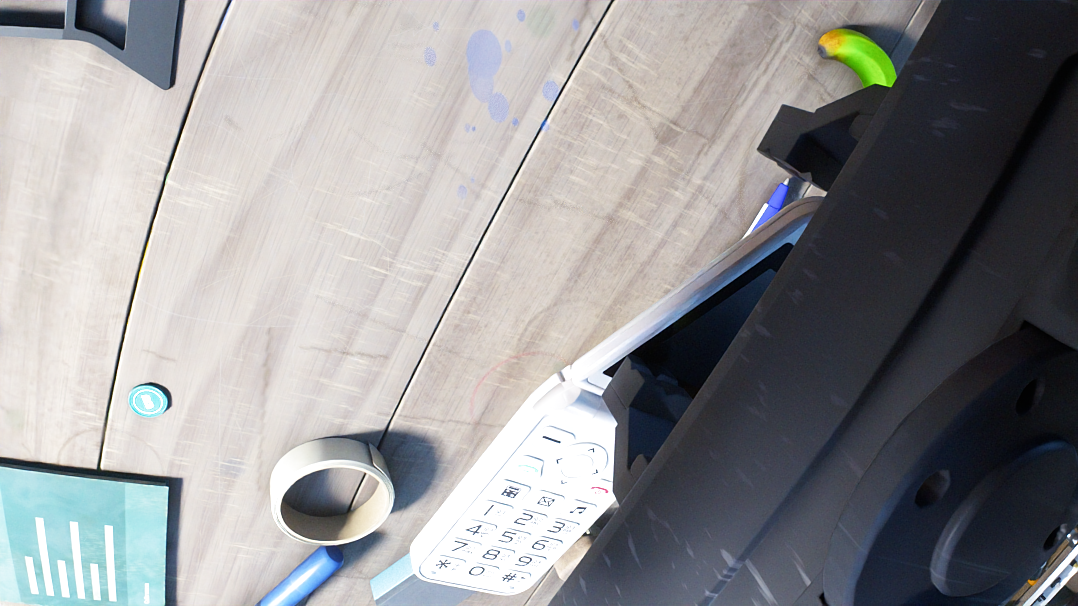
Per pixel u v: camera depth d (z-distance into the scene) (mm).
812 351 122
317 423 425
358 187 357
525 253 423
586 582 151
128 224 311
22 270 294
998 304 95
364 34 315
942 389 84
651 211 444
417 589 511
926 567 93
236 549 452
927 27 125
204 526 430
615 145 407
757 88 426
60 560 383
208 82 294
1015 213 97
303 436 426
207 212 327
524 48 353
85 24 253
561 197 412
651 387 182
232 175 323
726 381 139
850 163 132
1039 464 87
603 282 460
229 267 348
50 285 305
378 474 438
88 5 249
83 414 350
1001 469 86
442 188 378
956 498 87
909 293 108
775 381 127
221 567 456
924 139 116
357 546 499
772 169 467
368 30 315
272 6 289
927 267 106
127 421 365
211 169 317
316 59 312
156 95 286
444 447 481
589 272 450
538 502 235
